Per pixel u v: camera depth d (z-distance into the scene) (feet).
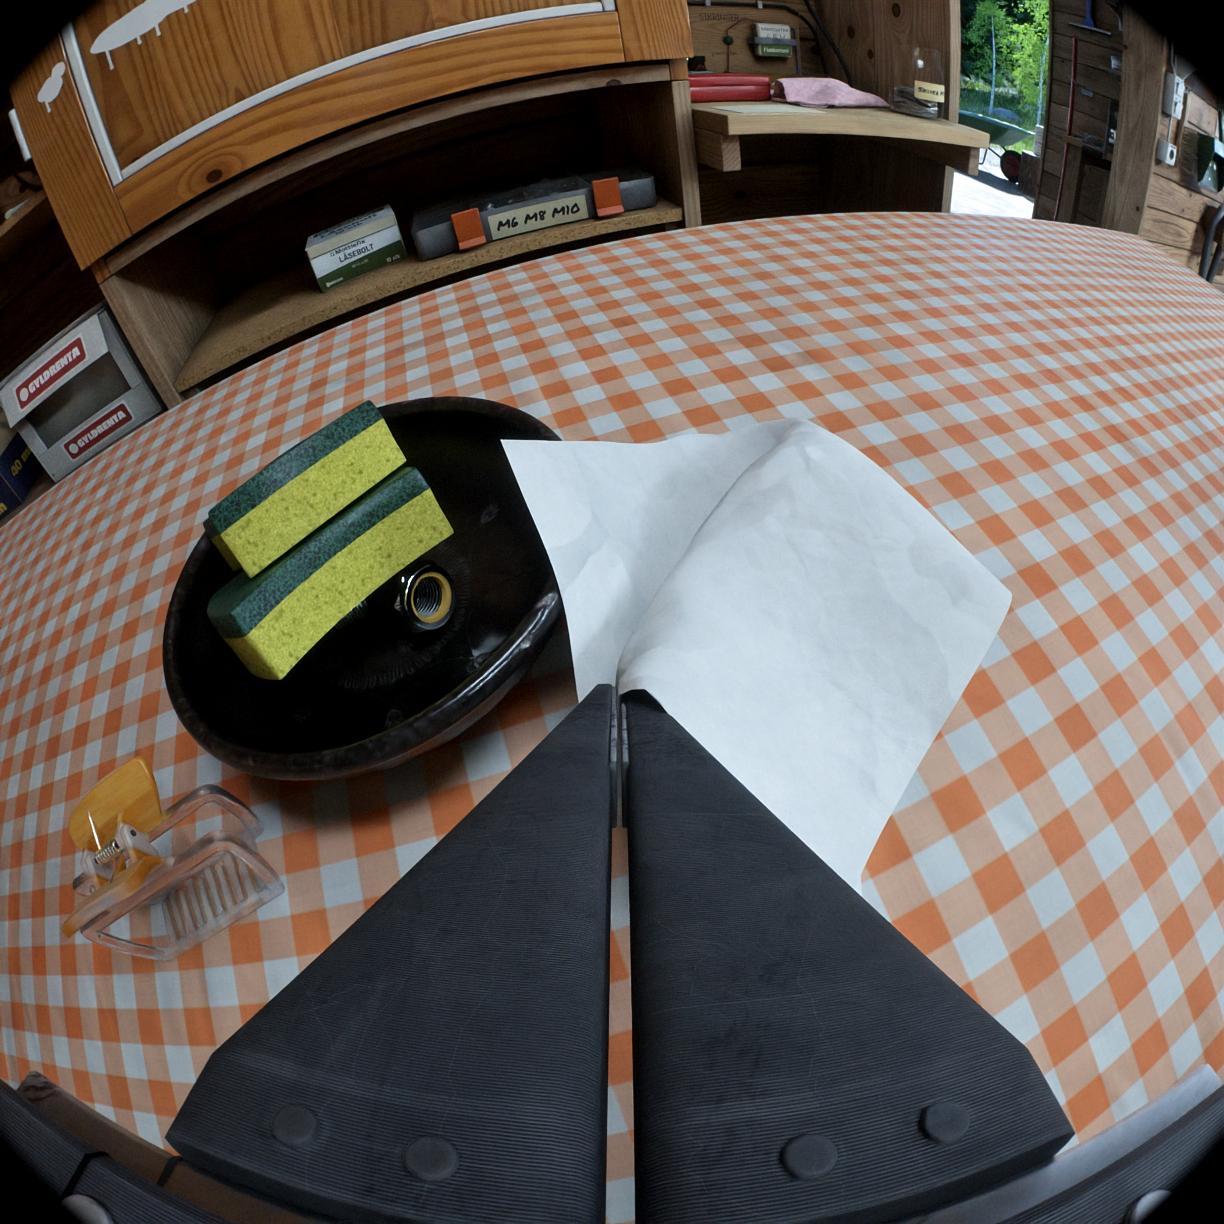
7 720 0.812
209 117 1.031
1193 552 0.683
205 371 1.751
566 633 0.759
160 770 0.706
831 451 0.688
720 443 0.872
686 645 0.531
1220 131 1.865
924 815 0.559
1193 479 0.778
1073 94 4.098
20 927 0.540
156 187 1.105
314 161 1.342
